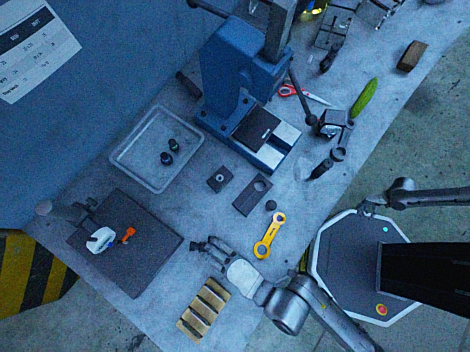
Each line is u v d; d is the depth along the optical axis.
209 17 0.975
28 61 0.572
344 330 0.674
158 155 0.915
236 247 0.840
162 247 0.781
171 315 0.787
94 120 0.804
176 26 0.857
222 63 0.642
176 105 0.973
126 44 0.735
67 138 0.763
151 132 0.938
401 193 1.082
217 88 0.758
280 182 0.900
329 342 1.542
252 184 0.865
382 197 1.204
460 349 1.565
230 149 0.930
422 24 1.072
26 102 0.614
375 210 1.244
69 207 0.630
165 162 0.880
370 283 1.384
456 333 1.580
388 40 1.056
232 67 0.629
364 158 0.927
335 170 0.914
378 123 0.963
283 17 0.453
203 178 0.900
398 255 1.269
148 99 0.959
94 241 0.593
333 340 1.545
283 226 0.860
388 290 1.294
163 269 0.820
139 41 0.766
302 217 0.869
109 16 0.650
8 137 0.633
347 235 1.446
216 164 0.914
